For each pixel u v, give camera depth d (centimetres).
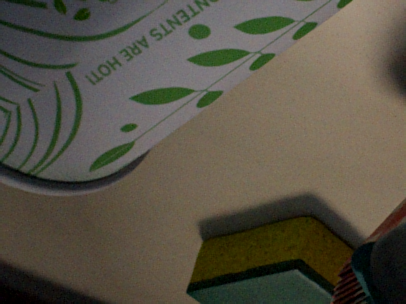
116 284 42.1
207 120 30.9
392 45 26.6
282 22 17.9
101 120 19.2
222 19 17.4
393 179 31.9
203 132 31.5
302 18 18.0
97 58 17.9
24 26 17.8
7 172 20.0
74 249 40.0
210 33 17.6
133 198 35.8
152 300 42.9
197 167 33.3
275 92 29.2
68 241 39.5
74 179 21.1
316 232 34.4
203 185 34.2
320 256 34.3
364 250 10.0
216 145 32.0
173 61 18.1
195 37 17.6
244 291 35.1
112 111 19.0
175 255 39.0
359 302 25.9
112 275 41.5
